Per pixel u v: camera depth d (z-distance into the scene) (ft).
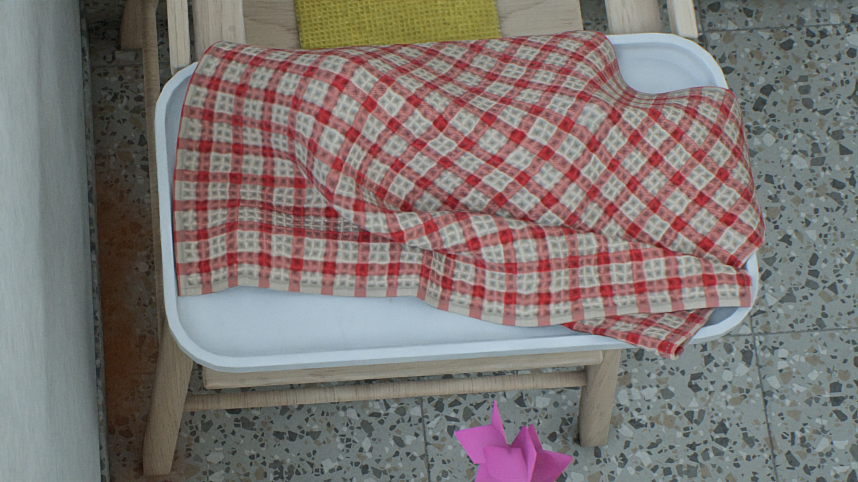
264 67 4.318
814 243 7.029
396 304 4.332
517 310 4.304
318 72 4.224
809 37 7.306
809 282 6.979
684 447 6.771
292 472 6.730
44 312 4.490
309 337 4.305
